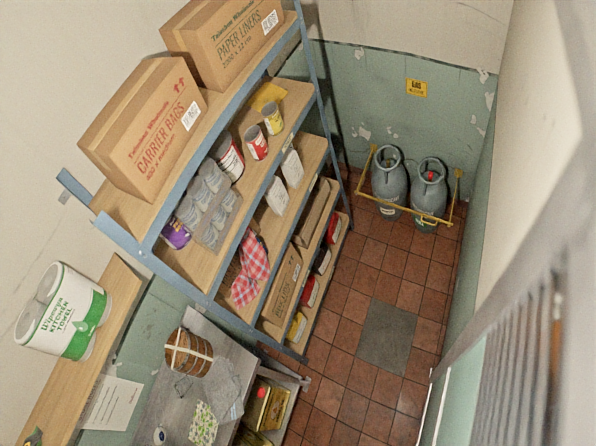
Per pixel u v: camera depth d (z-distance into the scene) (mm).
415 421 1699
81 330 543
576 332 173
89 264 665
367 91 2001
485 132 1885
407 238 2422
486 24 1383
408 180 2558
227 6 788
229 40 837
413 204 2194
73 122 569
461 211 2543
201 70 825
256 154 1145
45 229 510
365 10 1561
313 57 1935
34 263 479
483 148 1845
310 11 1671
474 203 1800
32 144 455
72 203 593
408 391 1805
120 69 702
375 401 1774
